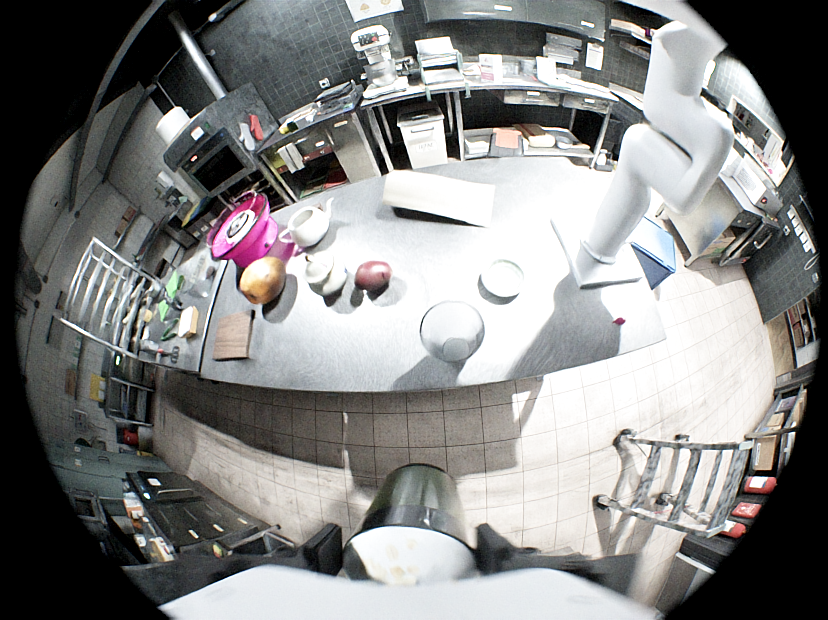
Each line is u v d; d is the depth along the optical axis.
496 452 1.017
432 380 0.411
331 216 0.623
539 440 0.989
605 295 0.399
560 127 1.849
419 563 0.055
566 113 1.656
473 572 0.056
